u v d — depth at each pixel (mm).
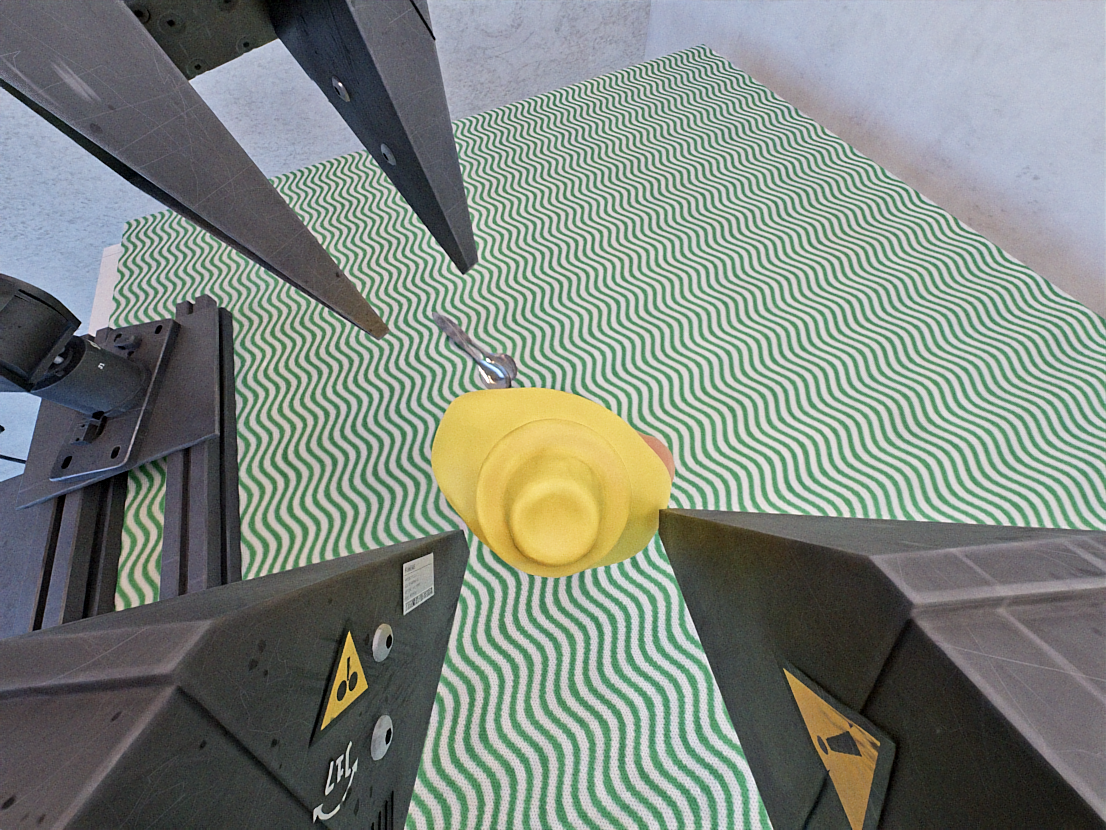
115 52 63
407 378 446
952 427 374
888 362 411
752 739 68
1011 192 537
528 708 298
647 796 271
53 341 325
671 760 279
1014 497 342
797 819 55
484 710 300
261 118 877
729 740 281
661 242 516
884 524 52
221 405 428
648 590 329
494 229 552
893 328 429
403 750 72
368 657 64
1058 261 522
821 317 443
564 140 639
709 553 80
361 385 446
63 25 59
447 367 449
